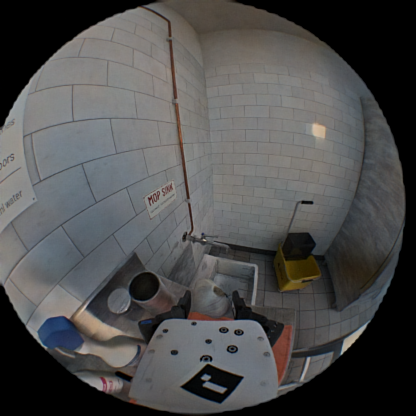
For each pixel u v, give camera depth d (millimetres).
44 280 99
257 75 537
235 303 123
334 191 690
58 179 146
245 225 1261
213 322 84
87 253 216
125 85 215
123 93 222
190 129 617
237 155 950
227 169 1046
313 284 818
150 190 412
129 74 206
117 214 298
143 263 407
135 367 101
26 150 64
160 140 416
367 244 325
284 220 1047
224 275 1169
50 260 126
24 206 77
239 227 1304
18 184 60
